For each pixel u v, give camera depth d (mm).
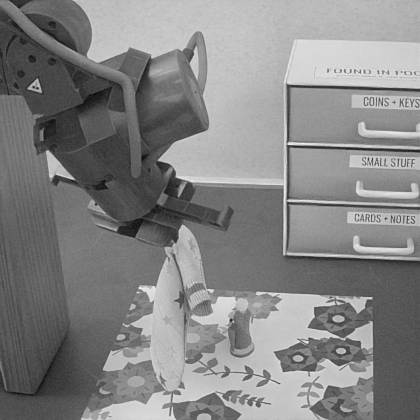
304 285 1049
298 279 1062
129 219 646
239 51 1258
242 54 1259
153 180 634
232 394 857
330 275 1068
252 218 1223
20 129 797
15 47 525
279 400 845
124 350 936
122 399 856
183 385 874
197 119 555
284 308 1002
